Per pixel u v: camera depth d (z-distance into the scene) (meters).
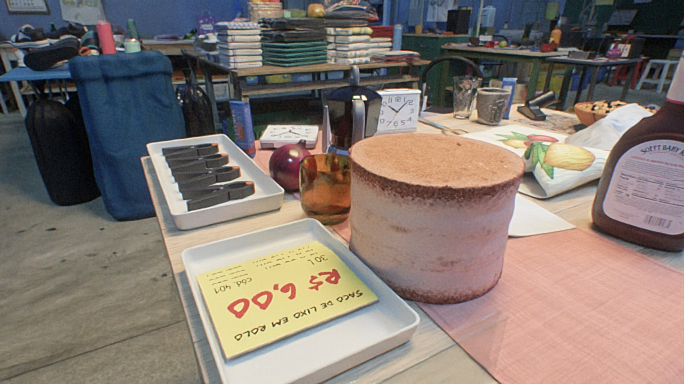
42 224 2.037
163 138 2.000
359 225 0.408
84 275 1.634
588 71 6.549
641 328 0.351
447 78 4.479
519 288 0.405
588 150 0.629
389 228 0.369
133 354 1.250
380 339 0.311
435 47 4.283
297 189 0.622
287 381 0.274
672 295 0.392
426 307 0.379
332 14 2.580
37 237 1.916
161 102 1.919
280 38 2.412
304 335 0.342
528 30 5.138
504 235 0.389
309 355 0.322
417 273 0.373
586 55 3.010
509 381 0.300
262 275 0.406
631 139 0.459
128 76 1.808
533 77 3.366
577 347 0.331
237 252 0.459
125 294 1.522
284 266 0.421
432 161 0.392
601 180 0.501
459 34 4.538
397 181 0.345
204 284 0.396
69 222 2.058
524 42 5.142
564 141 0.862
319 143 0.875
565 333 0.345
